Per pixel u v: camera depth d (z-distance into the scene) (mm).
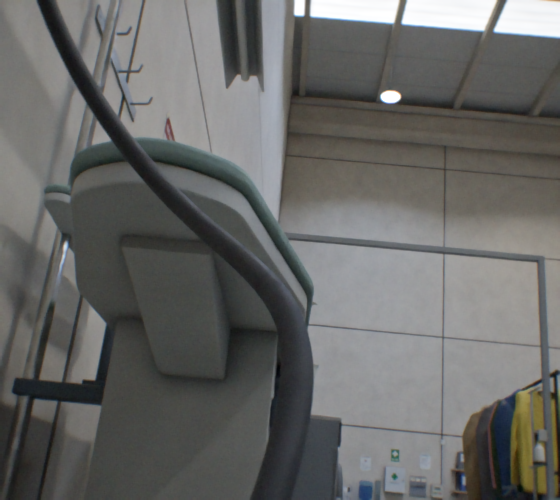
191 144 3217
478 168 16083
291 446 326
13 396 1403
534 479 4073
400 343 14554
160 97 2488
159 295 1026
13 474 1265
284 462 319
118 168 792
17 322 1388
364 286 15006
